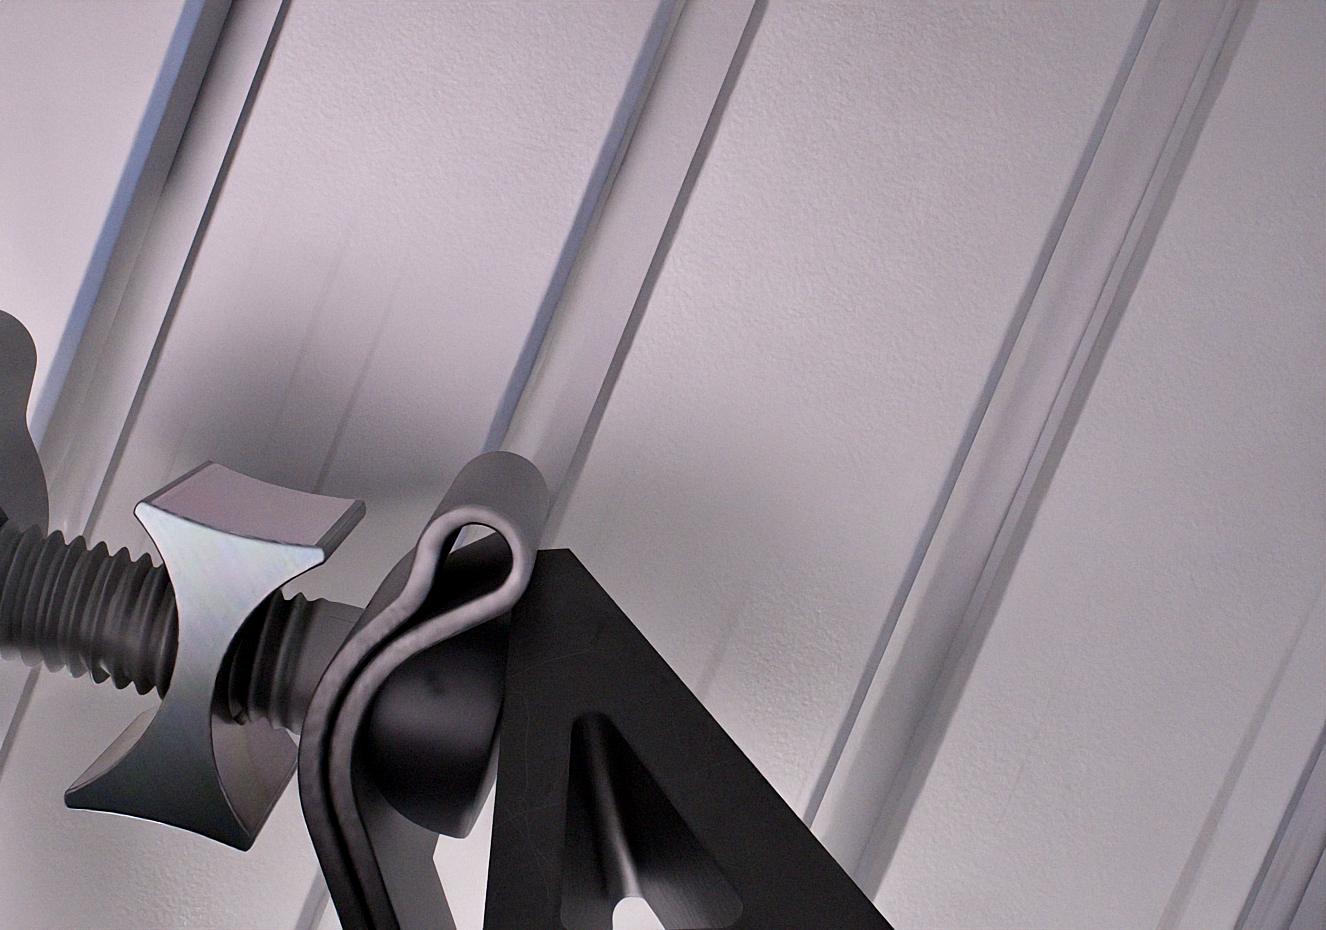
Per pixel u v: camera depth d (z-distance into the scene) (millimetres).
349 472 221
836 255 216
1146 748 219
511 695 141
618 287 229
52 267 221
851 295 216
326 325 220
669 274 217
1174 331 215
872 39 214
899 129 214
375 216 218
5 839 227
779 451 218
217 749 149
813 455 218
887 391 217
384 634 143
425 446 220
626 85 216
